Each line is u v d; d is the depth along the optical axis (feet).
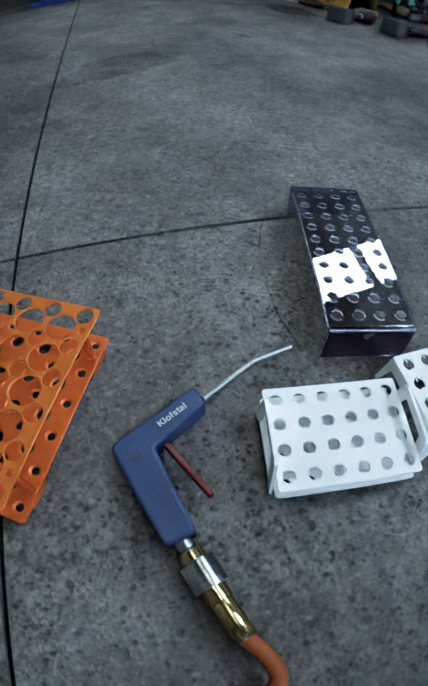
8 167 2.137
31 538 0.995
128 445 1.093
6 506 1.015
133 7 5.507
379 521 1.048
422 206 1.970
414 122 2.685
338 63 3.525
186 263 1.636
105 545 0.999
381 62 3.722
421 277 1.636
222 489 1.106
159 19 4.729
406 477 1.081
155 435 1.113
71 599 0.907
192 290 1.547
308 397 1.169
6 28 5.070
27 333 1.181
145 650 0.843
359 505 1.077
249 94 2.804
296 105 2.703
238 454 1.169
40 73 3.268
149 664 0.823
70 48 3.823
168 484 1.027
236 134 2.355
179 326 1.443
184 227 1.775
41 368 1.290
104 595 0.920
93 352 1.289
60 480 1.101
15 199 1.926
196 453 1.168
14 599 0.892
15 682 0.775
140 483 1.027
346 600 0.922
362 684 0.790
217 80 2.995
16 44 4.202
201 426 1.220
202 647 0.854
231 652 0.847
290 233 1.769
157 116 2.516
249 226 1.789
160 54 3.509
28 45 4.096
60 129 2.426
